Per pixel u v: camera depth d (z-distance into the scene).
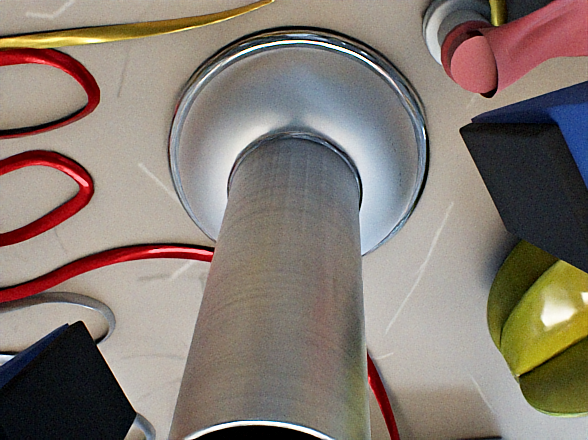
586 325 0.233
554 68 0.249
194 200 0.249
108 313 0.294
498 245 0.280
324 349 0.145
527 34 0.213
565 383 0.227
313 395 0.132
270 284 0.160
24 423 0.067
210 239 0.280
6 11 0.242
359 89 0.234
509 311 0.258
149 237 0.280
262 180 0.206
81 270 0.284
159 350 0.304
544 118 0.064
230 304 0.157
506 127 0.073
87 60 0.250
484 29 0.203
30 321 0.300
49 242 0.282
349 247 0.188
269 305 0.153
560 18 0.217
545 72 0.250
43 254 0.285
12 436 0.064
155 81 0.253
